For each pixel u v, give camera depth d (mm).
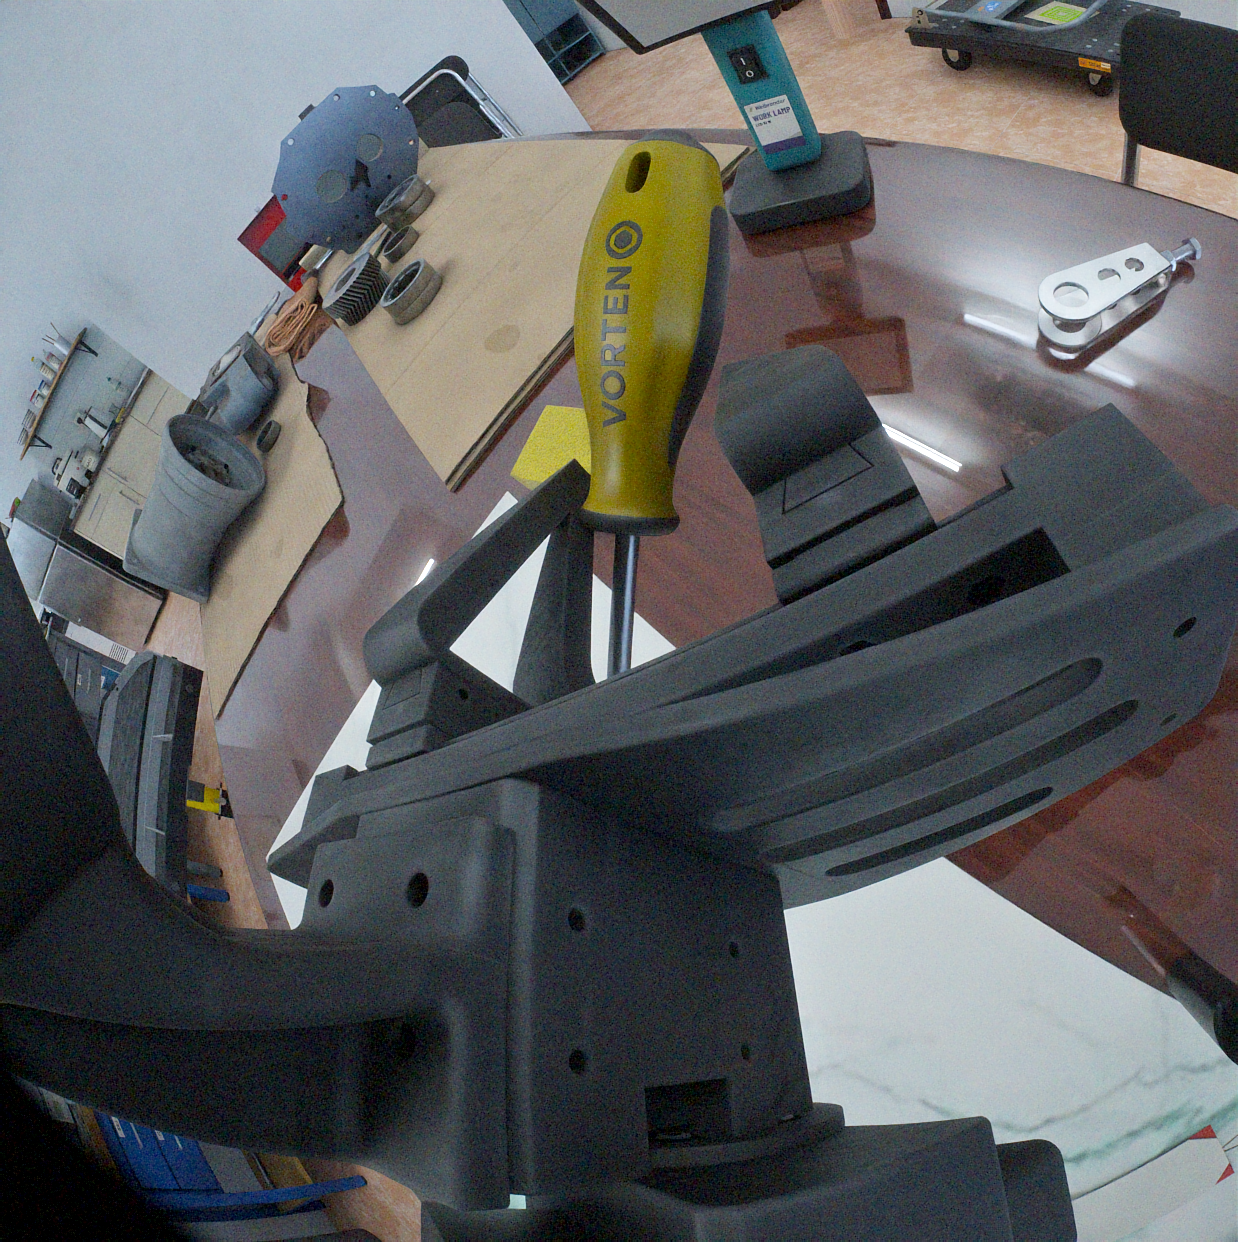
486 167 901
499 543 120
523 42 2207
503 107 2310
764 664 60
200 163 1477
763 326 429
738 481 370
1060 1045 147
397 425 596
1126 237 335
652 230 128
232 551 676
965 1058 161
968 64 1747
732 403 89
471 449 493
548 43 3365
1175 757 196
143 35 1031
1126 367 295
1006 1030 162
